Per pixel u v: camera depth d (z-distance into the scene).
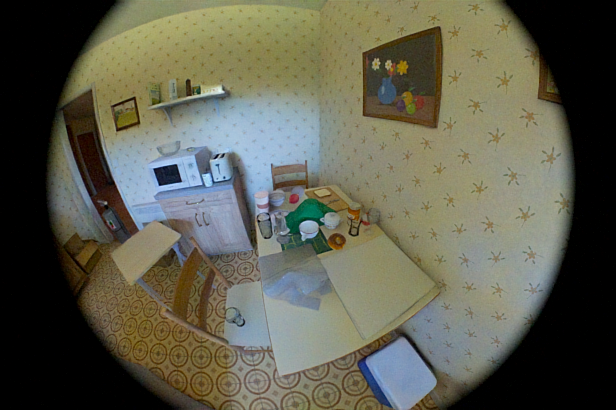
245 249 1.554
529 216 0.182
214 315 0.873
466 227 0.394
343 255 0.670
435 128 0.481
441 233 0.501
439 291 0.443
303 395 0.434
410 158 0.632
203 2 0.655
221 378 0.456
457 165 0.420
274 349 0.322
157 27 0.640
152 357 0.386
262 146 1.518
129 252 0.613
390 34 0.525
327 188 1.272
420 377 0.312
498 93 0.225
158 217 1.299
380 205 0.885
